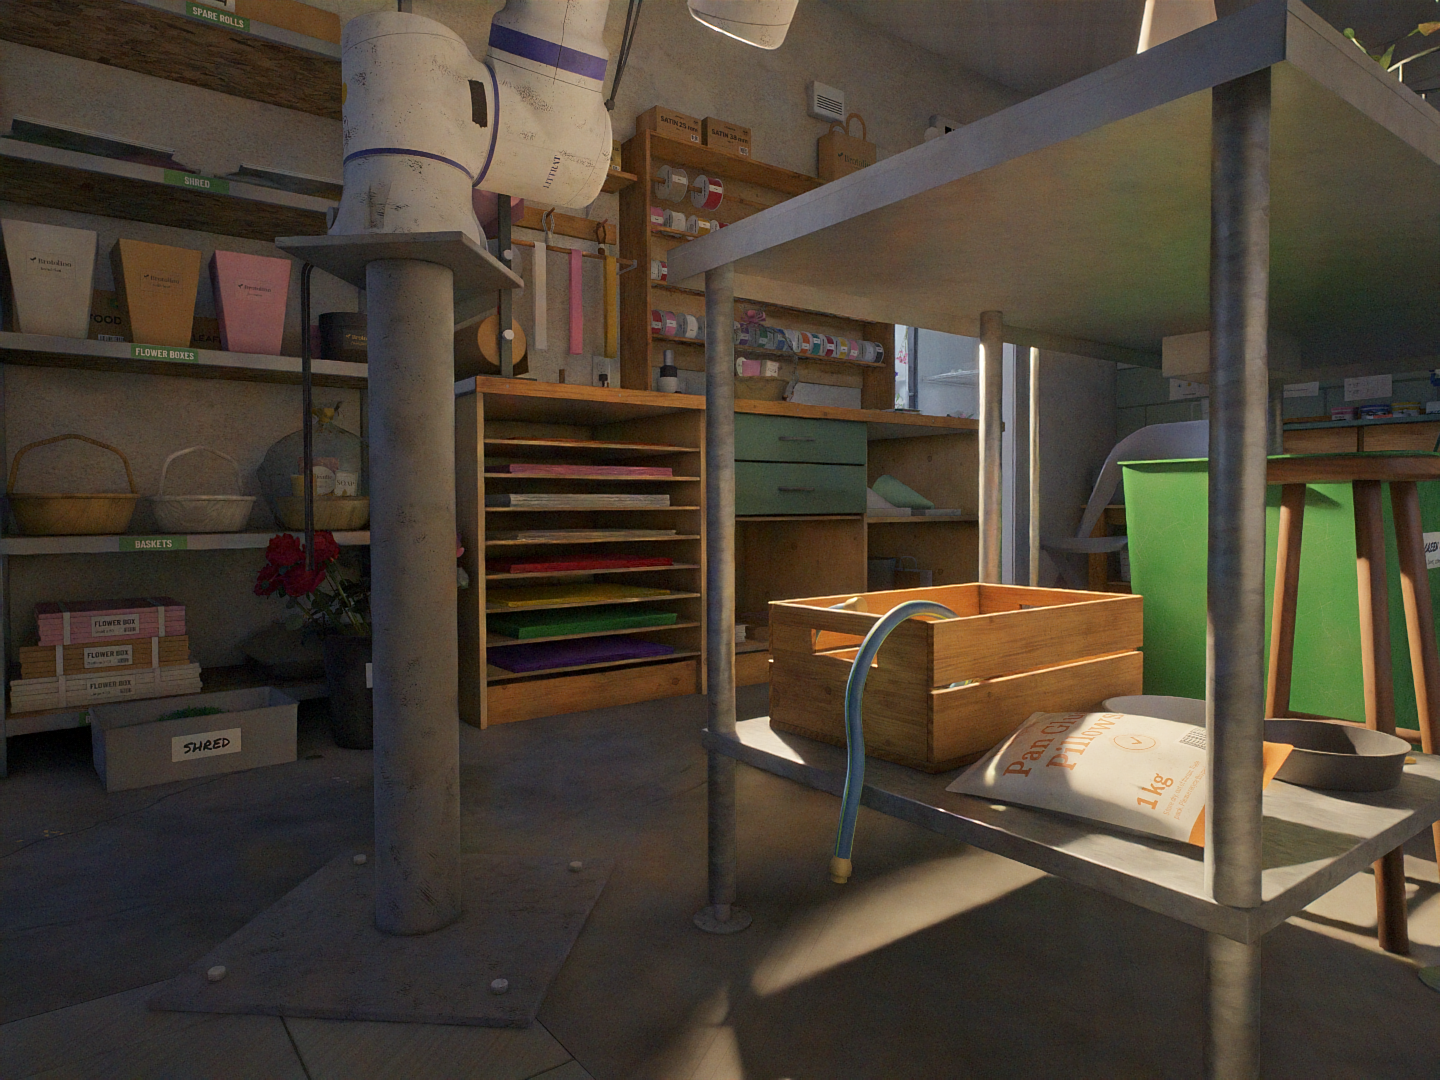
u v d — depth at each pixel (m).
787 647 1.182
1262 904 0.672
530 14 1.149
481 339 2.264
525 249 3.031
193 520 2.158
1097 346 1.819
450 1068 0.896
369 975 1.049
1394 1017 0.977
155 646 2.094
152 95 2.389
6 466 2.205
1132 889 0.727
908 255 1.181
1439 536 1.510
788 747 1.113
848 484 2.987
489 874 1.337
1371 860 0.803
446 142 1.125
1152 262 1.221
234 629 2.529
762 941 1.154
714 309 1.173
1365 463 1.139
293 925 1.176
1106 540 2.689
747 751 1.128
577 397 2.344
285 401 2.597
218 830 1.562
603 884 1.315
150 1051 0.926
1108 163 0.866
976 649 1.038
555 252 3.097
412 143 1.099
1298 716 1.401
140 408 2.386
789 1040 0.940
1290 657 1.404
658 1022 0.974
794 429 2.840
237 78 2.398
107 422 2.344
